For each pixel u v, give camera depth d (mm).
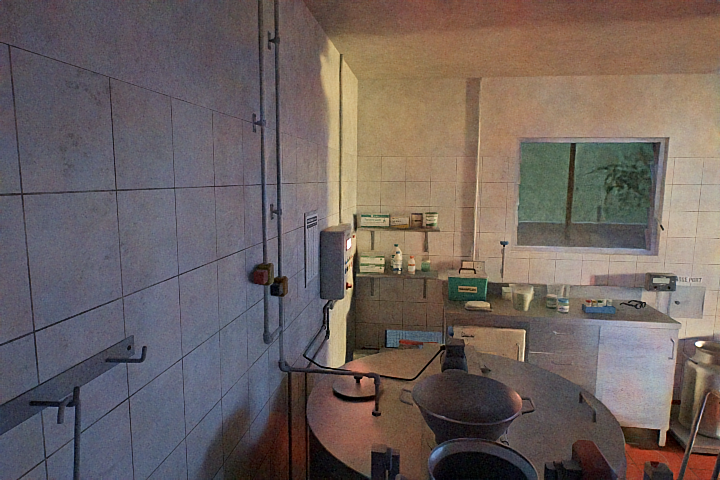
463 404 1546
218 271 1272
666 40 2565
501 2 2037
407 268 3826
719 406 3112
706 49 2733
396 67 3254
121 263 862
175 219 1045
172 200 1030
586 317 3136
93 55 775
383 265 3625
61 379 719
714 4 2036
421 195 3732
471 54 2894
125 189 868
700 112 3380
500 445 1119
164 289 1008
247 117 1447
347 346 3549
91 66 771
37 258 674
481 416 1507
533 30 2416
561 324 3135
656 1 2008
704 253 3502
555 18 2232
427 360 2177
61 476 731
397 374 2099
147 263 943
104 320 820
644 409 3133
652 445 3209
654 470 2284
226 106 1294
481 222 3696
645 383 3110
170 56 1006
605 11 2133
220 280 1286
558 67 3207
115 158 837
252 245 1520
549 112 3520
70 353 743
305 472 2326
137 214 906
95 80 781
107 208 820
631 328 3076
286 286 1733
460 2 2041
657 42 2604
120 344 858
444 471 1119
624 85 3425
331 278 2513
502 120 3573
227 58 1292
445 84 3595
